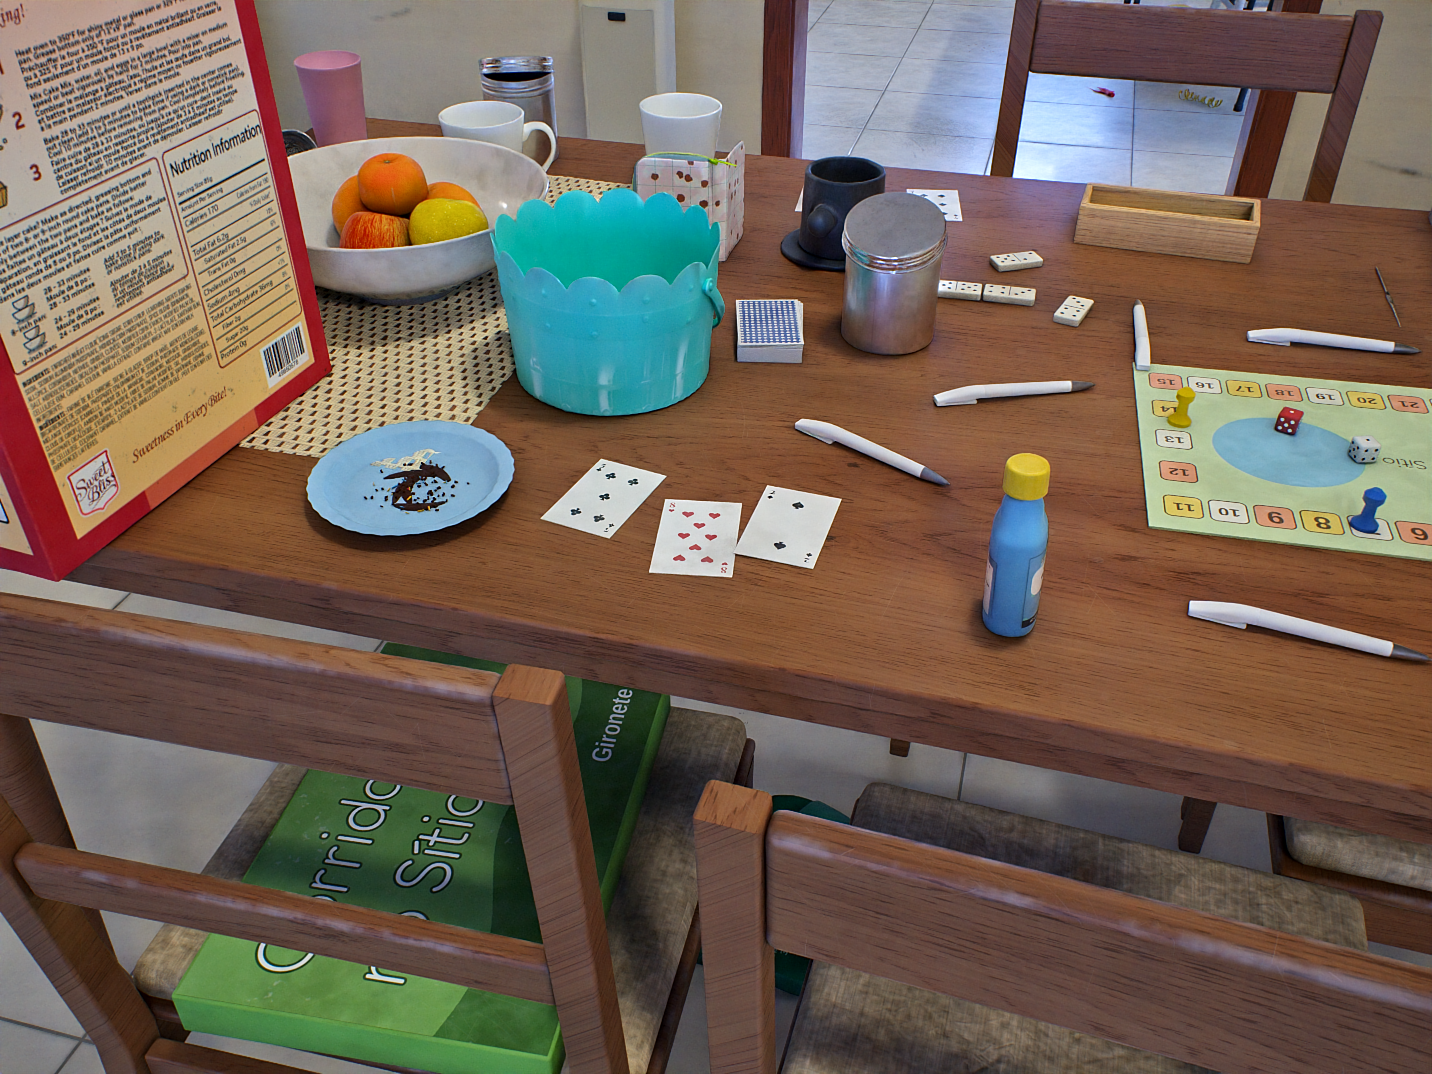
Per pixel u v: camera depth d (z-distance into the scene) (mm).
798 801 1660
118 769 1750
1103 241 1299
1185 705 754
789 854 503
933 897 491
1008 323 1163
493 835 1020
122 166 831
